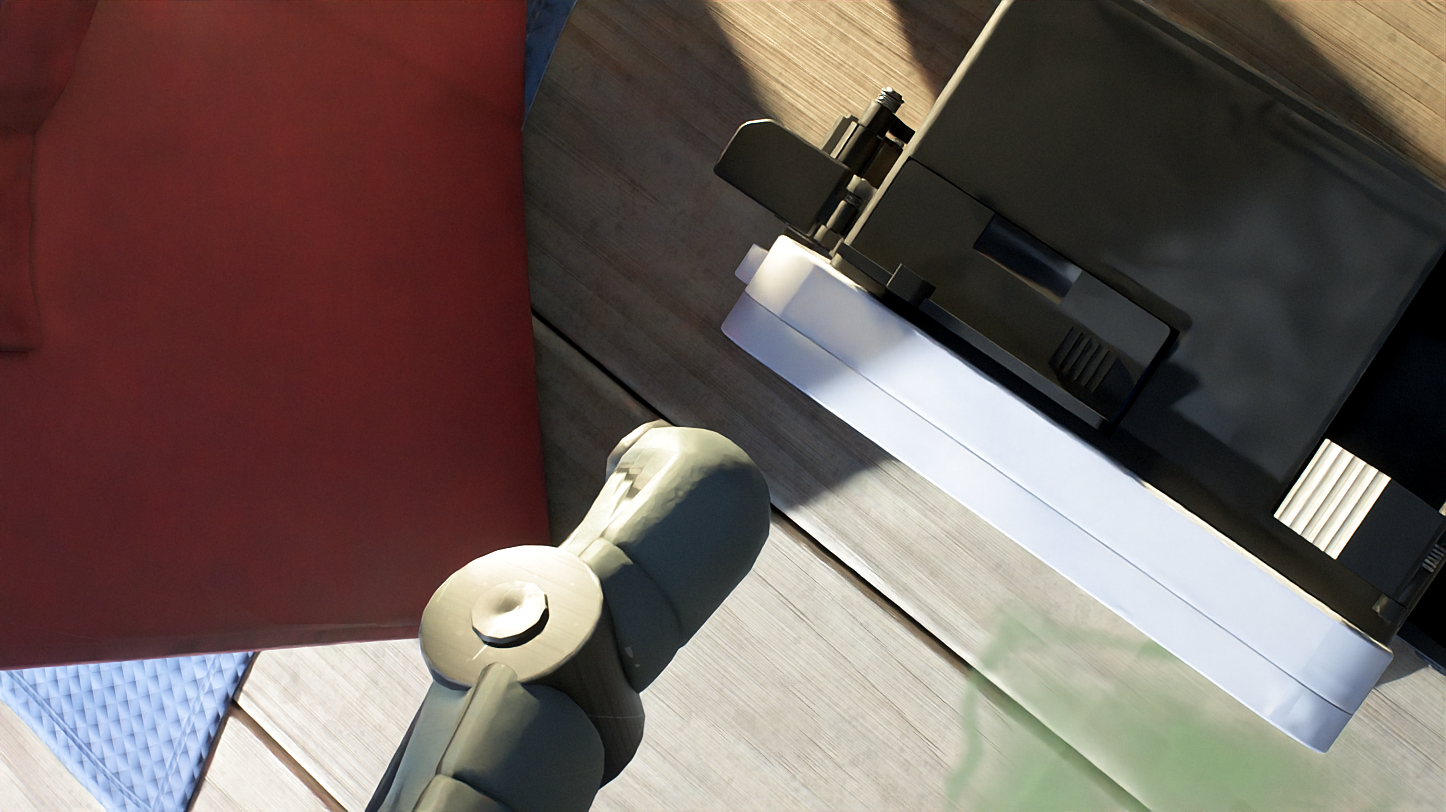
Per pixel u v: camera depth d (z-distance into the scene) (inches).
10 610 11.02
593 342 19.54
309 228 14.86
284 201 14.53
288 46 14.82
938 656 18.10
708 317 19.14
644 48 19.60
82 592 11.69
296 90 14.88
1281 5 17.45
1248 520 13.06
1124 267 13.49
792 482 18.71
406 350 16.32
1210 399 13.22
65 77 11.37
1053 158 13.72
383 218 16.16
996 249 13.76
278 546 13.96
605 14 19.78
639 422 19.30
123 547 12.12
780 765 18.52
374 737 20.03
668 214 19.37
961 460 13.35
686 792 18.82
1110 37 13.65
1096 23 13.69
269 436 13.97
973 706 17.91
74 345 11.77
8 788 21.62
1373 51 17.13
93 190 12.10
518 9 19.45
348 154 15.64
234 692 20.62
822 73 18.93
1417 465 13.43
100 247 12.13
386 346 15.96
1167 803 17.23
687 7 19.48
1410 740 16.56
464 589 6.23
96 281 12.05
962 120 13.97
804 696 18.50
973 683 17.93
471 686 5.90
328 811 20.17
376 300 15.87
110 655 12.24
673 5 19.53
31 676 21.50
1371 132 17.09
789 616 18.61
